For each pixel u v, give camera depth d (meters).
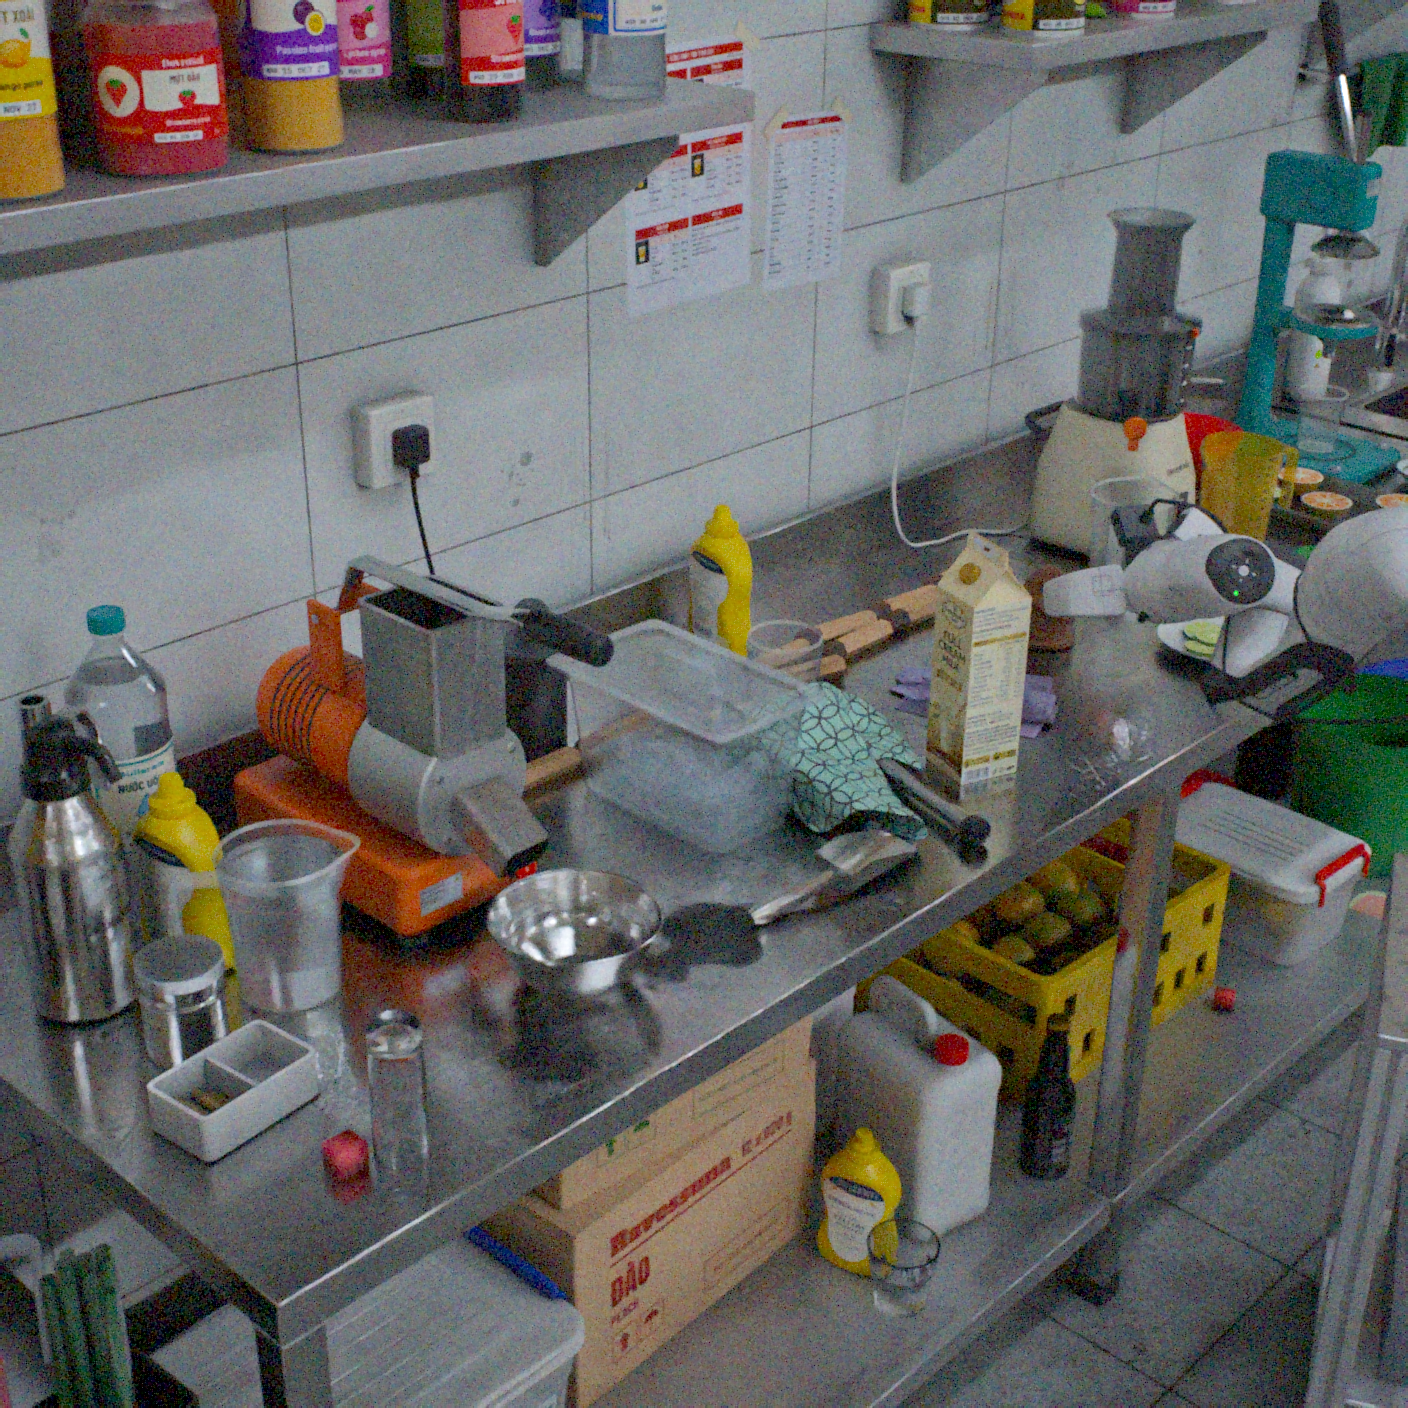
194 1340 2.008
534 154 1.811
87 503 1.869
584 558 2.387
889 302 2.614
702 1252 2.268
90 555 1.889
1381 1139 2.068
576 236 2.124
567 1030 1.744
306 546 2.075
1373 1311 2.360
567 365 2.267
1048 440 2.761
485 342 2.166
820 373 2.605
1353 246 2.953
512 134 1.785
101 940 1.711
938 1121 2.345
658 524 2.466
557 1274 2.105
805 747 2.096
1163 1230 2.706
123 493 1.894
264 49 1.631
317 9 1.630
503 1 1.767
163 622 1.974
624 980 1.769
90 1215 2.145
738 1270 2.349
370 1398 1.945
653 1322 2.233
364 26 1.795
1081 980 2.633
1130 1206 2.749
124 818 1.825
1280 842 3.021
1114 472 2.676
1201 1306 2.576
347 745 1.865
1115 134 2.933
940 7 2.411
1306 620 1.905
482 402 2.190
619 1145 2.119
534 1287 2.078
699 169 2.323
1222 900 2.860
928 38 2.409
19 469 1.806
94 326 1.817
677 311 2.371
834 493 2.708
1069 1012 2.737
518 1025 1.750
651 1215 2.159
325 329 2.006
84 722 1.704
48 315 1.780
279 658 1.960
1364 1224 2.118
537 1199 2.116
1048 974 2.775
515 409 2.230
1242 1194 2.775
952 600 2.103
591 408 2.316
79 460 1.849
